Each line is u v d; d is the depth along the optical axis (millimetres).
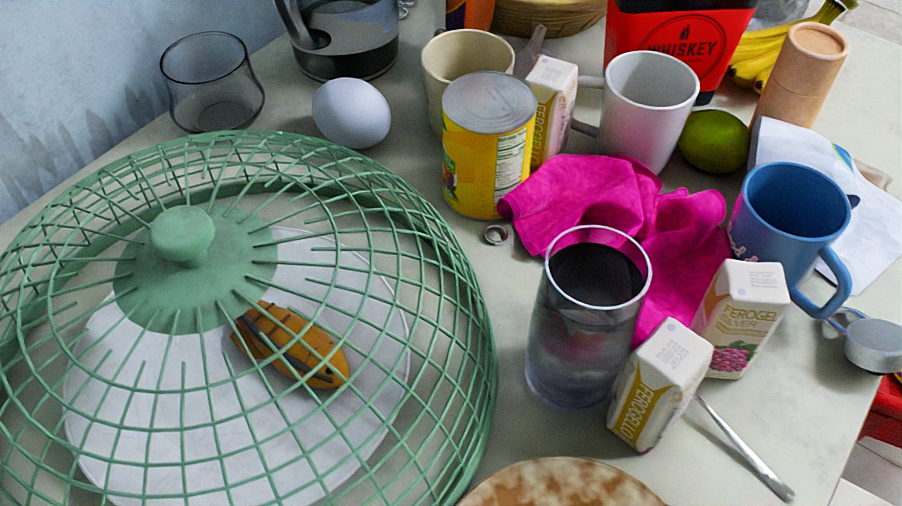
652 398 432
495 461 489
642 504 456
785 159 581
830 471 484
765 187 560
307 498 453
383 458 392
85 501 469
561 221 589
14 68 579
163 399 512
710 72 685
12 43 567
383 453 493
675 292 559
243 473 474
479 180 586
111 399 503
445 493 475
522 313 565
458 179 597
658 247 581
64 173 669
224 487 361
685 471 485
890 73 760
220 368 528
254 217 453
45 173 652
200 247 398
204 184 622
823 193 540
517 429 504
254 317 535
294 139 567
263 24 786
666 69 633
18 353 539
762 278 459
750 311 455
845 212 516
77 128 657
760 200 571
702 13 631
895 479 1233
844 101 729
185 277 415
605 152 648
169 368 528
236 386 378
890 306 570
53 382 524
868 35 804
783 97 604
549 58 600
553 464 470
